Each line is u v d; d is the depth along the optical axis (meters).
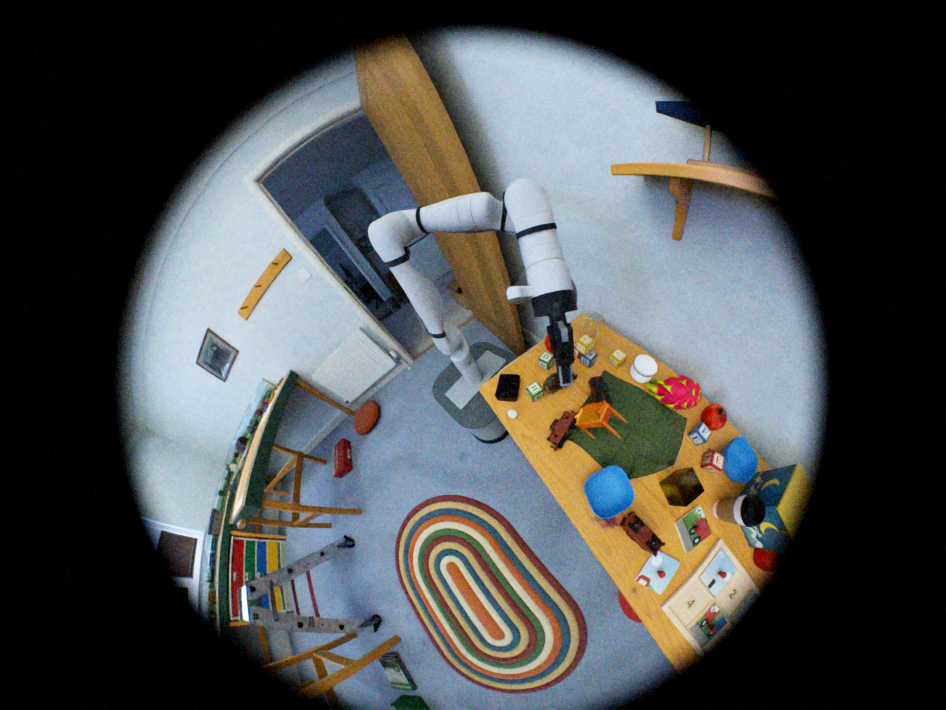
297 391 1.229
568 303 0.218
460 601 0.499
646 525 0.178
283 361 1.007
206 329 0.436
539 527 0.628
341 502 1.102
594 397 0.380
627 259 0.300
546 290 0.221
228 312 0.524
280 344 0.922
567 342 0.219
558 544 0.549
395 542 0.793
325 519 1.051
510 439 0.935
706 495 0.147
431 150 0.321
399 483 1.030
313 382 1.281
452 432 1.104
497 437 0.908
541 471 0.363
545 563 0.517
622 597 0.194
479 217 0.220
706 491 0.151
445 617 0.451
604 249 0.340
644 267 0.271
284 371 1.055
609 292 0.426
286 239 0.552
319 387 1.345
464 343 0.674
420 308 0.461
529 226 0.190
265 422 0.671
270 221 0.417
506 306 0.854
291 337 0.952
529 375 0.520
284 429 1.347
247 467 0.476
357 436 1.464
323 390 1.387
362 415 1.456
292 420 1.355
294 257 0.655
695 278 0.168
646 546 0.154
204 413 0.619
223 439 0.864
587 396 0.410
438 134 0.238
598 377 0.383
